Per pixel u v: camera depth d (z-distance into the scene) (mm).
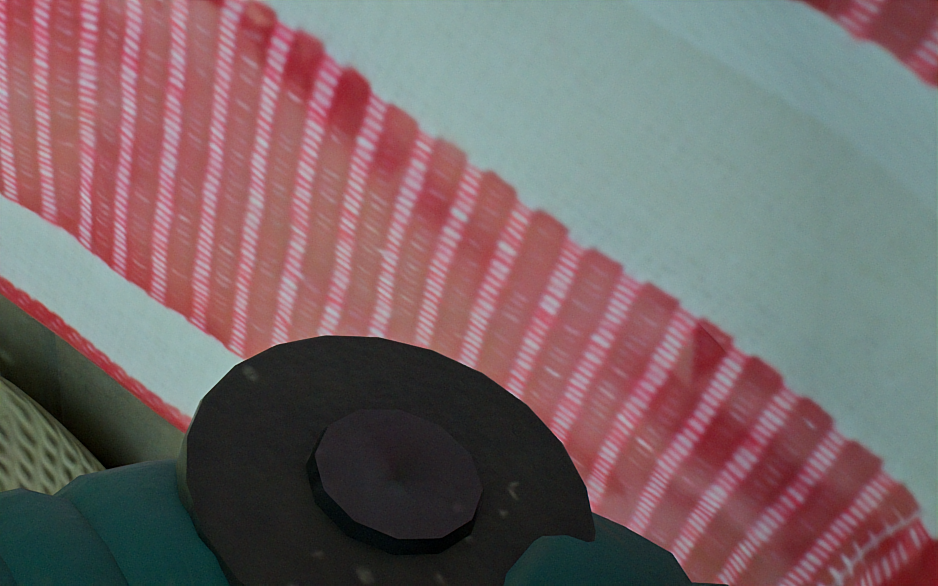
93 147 185
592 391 157
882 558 141
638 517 167
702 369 145
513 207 145
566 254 145
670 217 135
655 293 142
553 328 154
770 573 154
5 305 266
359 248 165
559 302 151
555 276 149
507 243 150
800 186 125
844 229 125
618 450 160
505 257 151
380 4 141
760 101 122
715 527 158
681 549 165
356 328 176
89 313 211
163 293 196
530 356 159
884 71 113
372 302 171
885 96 115
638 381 151
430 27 138
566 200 141
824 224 126
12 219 207
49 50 175
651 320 145
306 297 177
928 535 135
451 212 152
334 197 161
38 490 253
